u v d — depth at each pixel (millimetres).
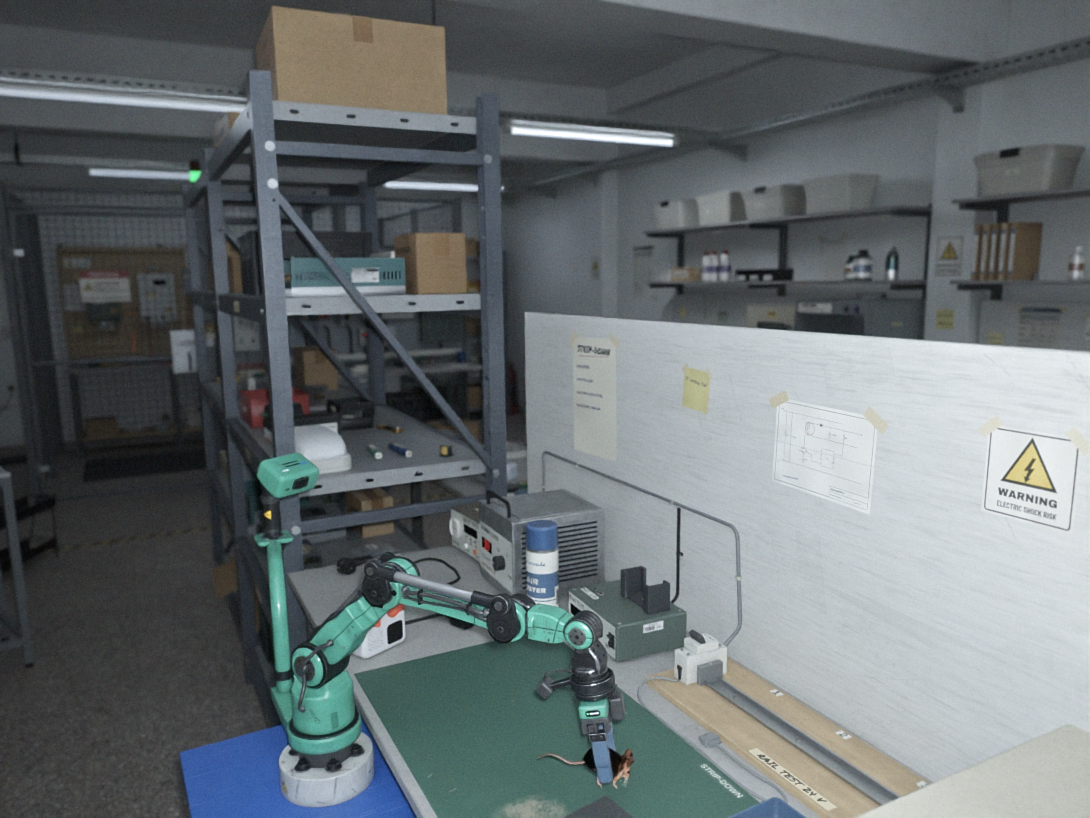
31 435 5432
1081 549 900
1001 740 1008
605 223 7035
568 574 1736
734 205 5302
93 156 7338
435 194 8847
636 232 6842
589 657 1021
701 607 1539
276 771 1295
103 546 4783
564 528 1714
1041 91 3775
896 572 1127
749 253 5631
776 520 1334
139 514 5436
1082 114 3625
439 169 8828
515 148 6553
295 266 1956
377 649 1490
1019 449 953
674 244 6386
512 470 3051
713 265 5610
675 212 5795
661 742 1200
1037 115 3801
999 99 3927
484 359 2172
